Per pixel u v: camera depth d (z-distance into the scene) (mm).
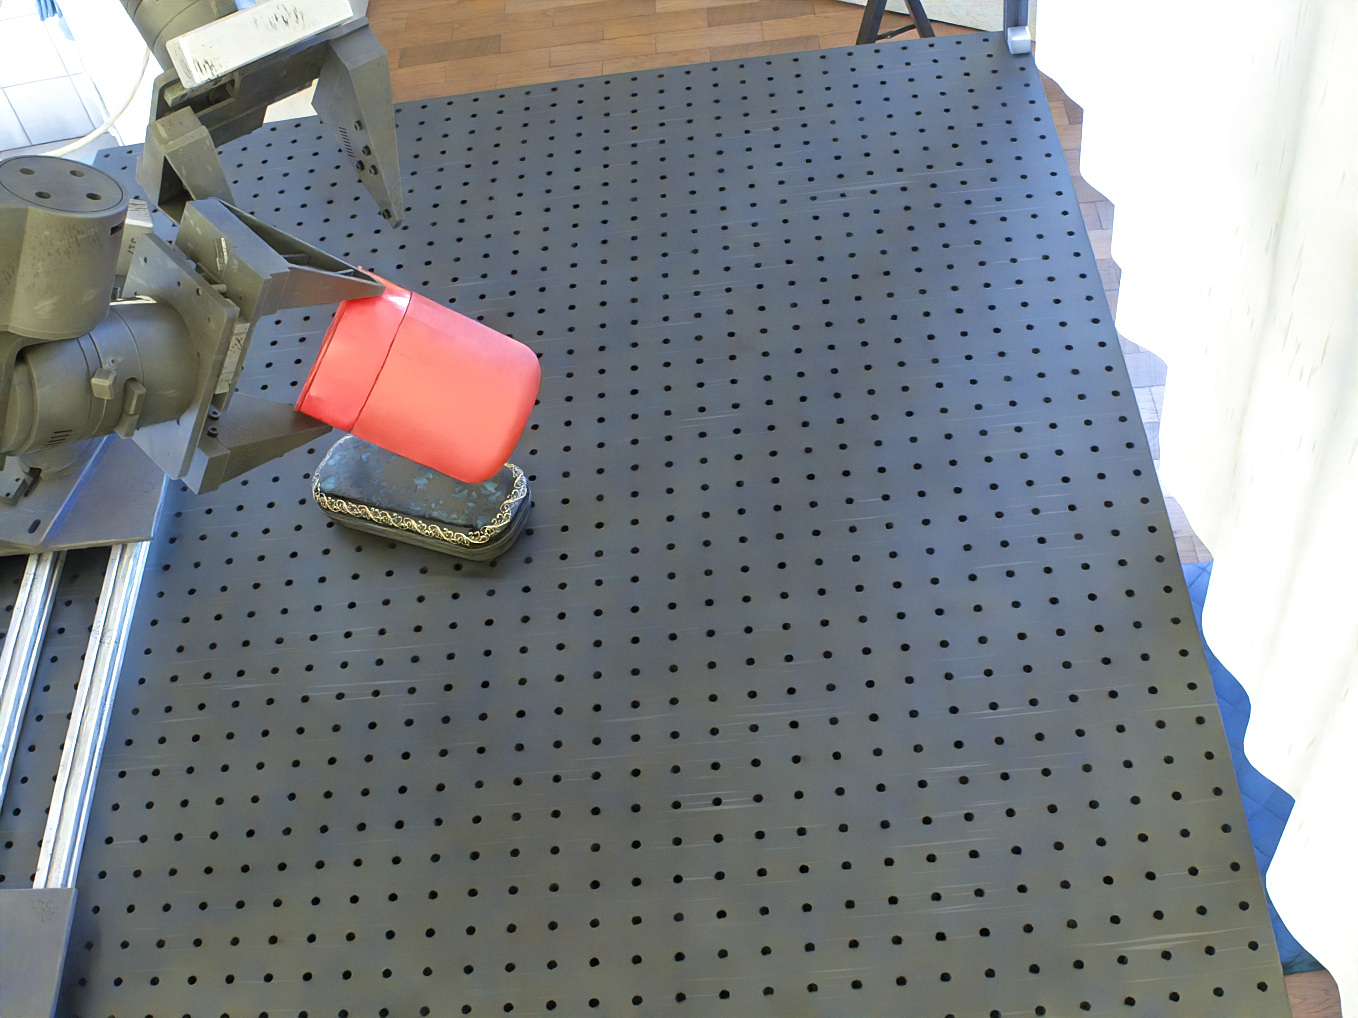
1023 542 1023
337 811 965
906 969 851
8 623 1100
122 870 958
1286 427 775
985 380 1117
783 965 863
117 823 980
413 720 1001
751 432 1116
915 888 881
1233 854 864
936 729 944
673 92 1385
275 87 794
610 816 938
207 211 720
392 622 1053
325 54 789
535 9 3078
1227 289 867
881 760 936
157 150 737
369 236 1317
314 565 1095
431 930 909
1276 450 793
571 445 1132
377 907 919
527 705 997
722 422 1126
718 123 1348
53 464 1130
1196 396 949
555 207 1305
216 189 753
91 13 2191
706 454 1109
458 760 977
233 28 712
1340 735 706
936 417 1101
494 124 1392
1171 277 1048
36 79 2919
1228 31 780
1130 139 1082
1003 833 894
